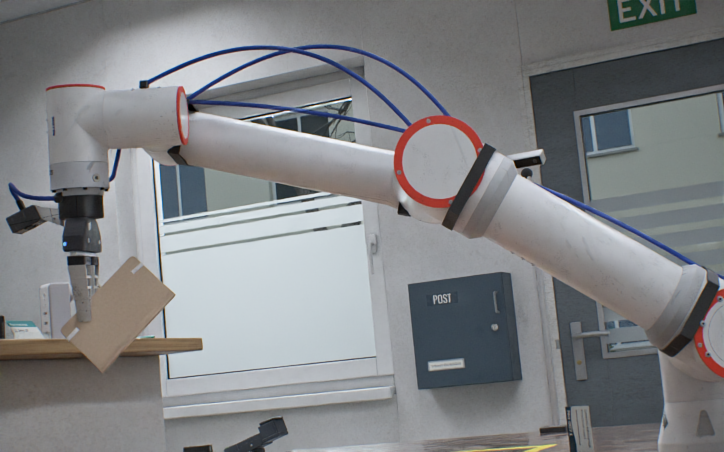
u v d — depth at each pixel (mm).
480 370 4229
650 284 1487
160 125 1585
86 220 1581
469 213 1507
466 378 4248
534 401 4263
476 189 1495
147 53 5073
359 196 1689
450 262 4435
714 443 1571
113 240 5071
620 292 1496
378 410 4508
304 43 4763
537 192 1520
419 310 4342
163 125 1585
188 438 4843
